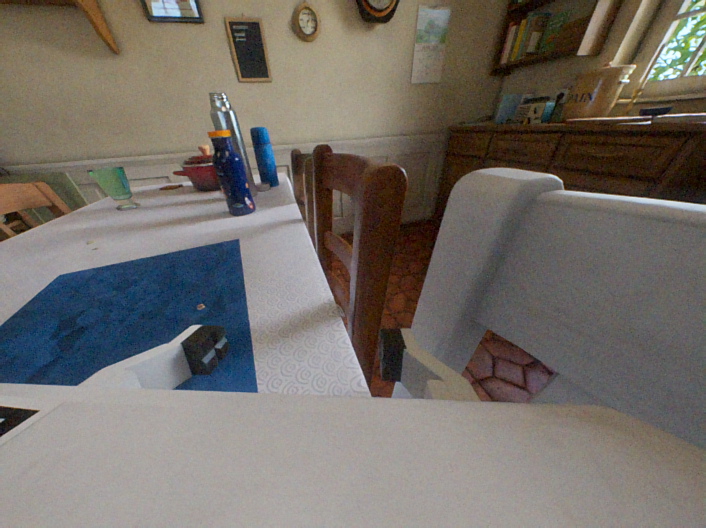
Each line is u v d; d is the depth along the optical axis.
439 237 0.125
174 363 0.094
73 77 1.310
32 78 1.272
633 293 0.074
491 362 1.035
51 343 0.252
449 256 0.119
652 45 1.274
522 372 0.987
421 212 2.445
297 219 0.544
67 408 0.056
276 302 0.291
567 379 0.104
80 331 0.265
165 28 1.301
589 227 0.078
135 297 0.316
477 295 0.116
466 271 0.110
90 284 0.350
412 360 0.084
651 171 0.973
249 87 1.537
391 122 1.896
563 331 0.093
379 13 1.449
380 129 1.903
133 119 1.472
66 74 1.297
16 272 0.397
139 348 0.239
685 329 0.067
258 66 1.488
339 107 1.739
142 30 1.283
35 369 0.224
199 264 0.386
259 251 0.416
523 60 1.613
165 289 0.328
